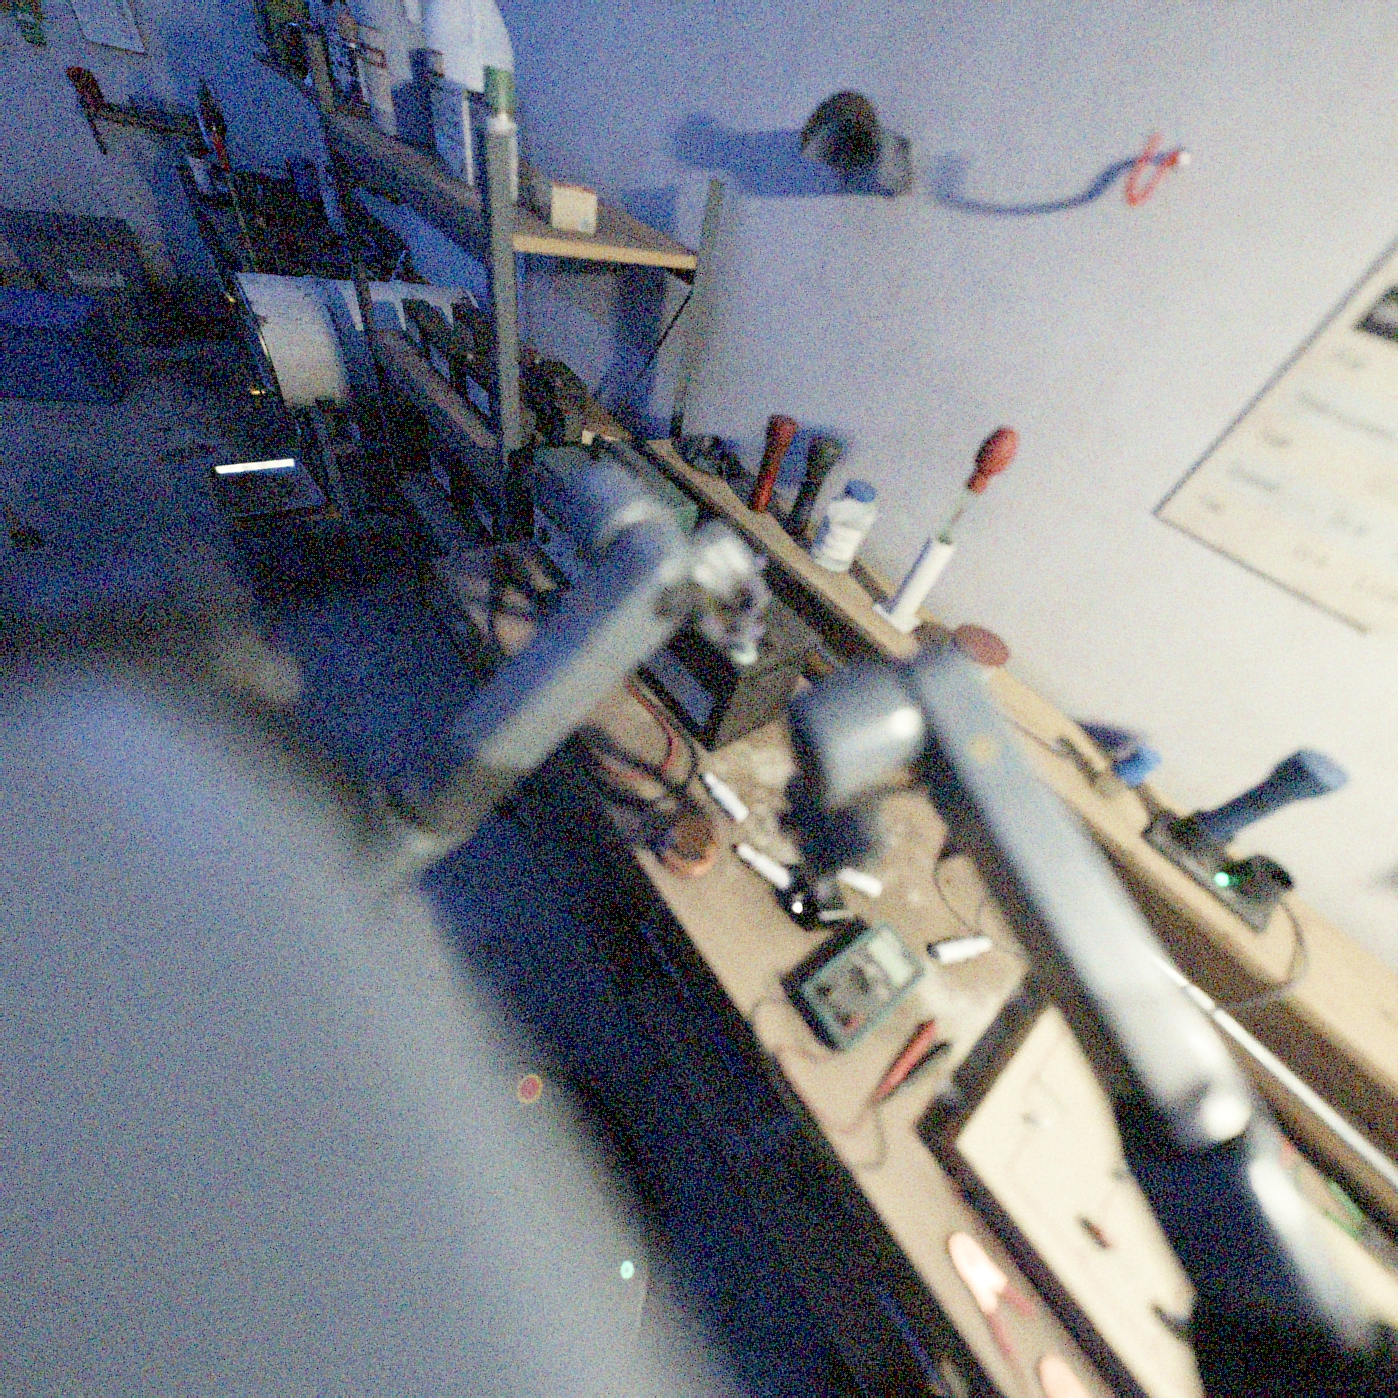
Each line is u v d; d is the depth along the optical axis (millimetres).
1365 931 693
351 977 82
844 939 735
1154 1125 307
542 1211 73
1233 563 669
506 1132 78
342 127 1148
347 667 1948
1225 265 593
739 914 726
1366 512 574
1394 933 672
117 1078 69
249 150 3139
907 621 927
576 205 939
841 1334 971
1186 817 706
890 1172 577
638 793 814
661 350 1314
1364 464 565
